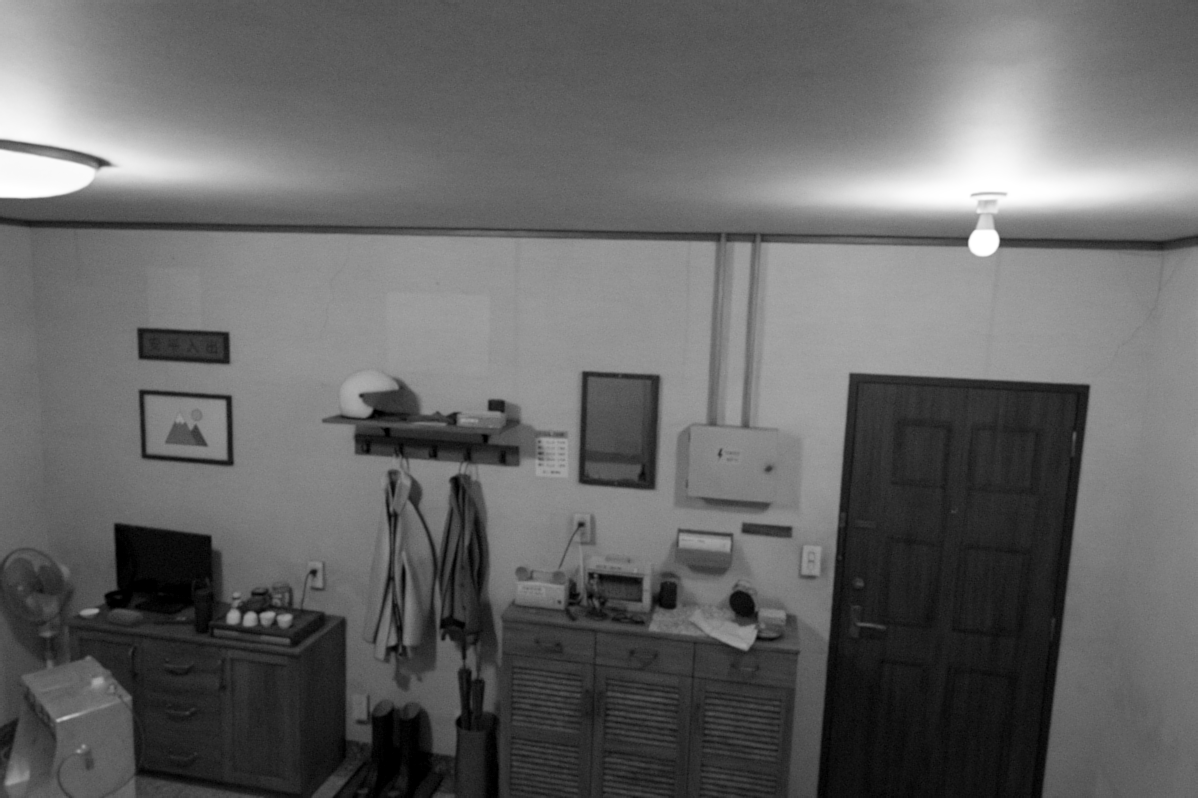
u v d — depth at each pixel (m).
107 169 2.062
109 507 4.047
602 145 1.510
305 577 3.873
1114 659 3.178
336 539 3.814
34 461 4.040
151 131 1.529
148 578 3.869
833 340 3.253
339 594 3.848
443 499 3.679
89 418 4.005
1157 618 2.871
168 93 1.221
